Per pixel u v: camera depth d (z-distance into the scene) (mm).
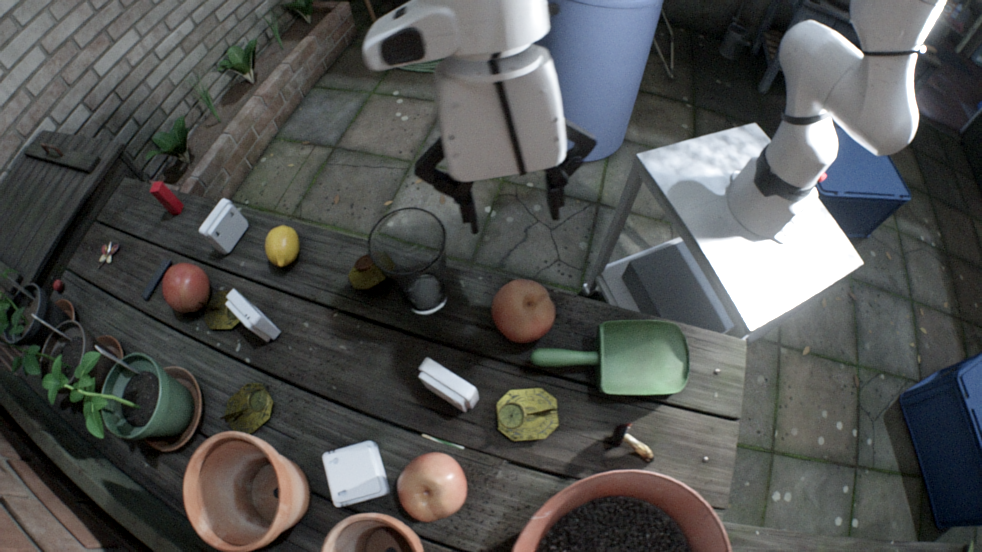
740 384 524
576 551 388
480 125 317
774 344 1368
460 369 554
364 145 1863
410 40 254
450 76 289
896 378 1255
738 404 512
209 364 562
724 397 518
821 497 1098
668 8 2237
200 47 1586
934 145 1876
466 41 251
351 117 1959
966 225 1583
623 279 1261
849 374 1287
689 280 1149
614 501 412
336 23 2085
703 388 526
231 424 514
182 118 1527
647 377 530
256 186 1787
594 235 1602
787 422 1233
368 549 444
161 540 367
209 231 594
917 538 957
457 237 1615
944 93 2179
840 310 1409
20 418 424
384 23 267
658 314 1112
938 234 1560
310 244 652
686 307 1111
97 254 666
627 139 1833
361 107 1985
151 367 475
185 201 711
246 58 1763
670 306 1115
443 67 297
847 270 705
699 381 531
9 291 663
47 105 986
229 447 417
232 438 409
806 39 482
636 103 1949
